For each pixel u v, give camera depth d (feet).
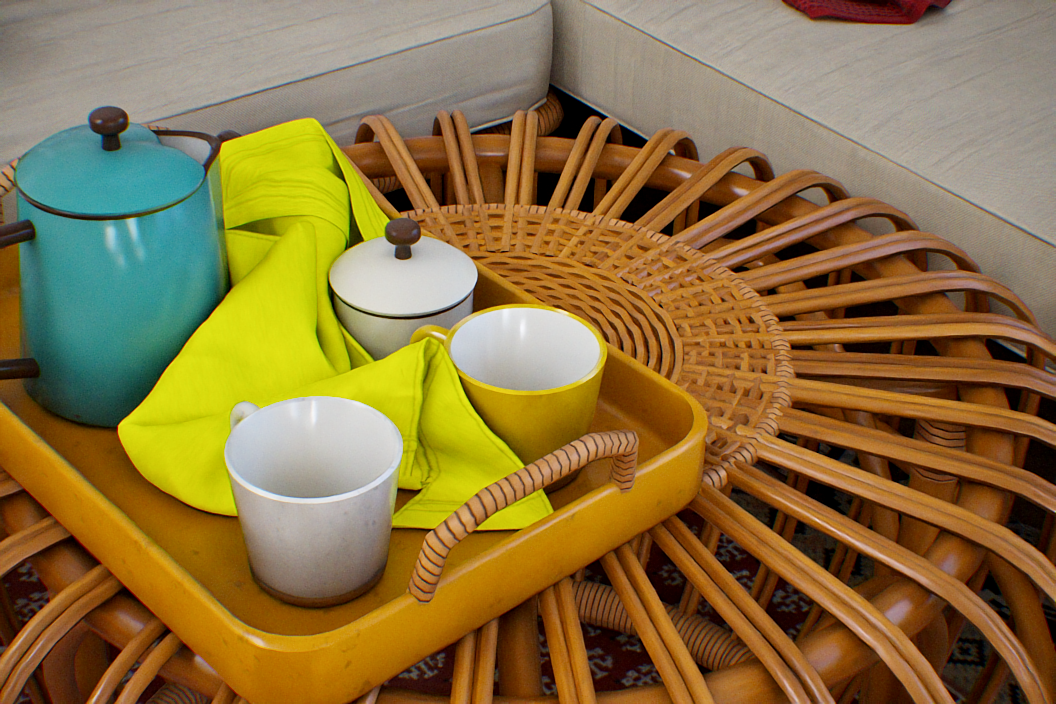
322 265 3.076
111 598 2.708
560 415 2.733
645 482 2.738
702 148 4.486
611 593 4.734
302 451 2.695
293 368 2.902
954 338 3.388
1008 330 3.366
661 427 2.962
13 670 2.620
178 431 2.768
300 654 2.389
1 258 3.243
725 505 2.887
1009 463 3.075
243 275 3.071
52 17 4.381
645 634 2.631
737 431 3.060
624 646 4.724
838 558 4.413
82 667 3.596
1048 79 4.245
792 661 2.602
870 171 4.036
